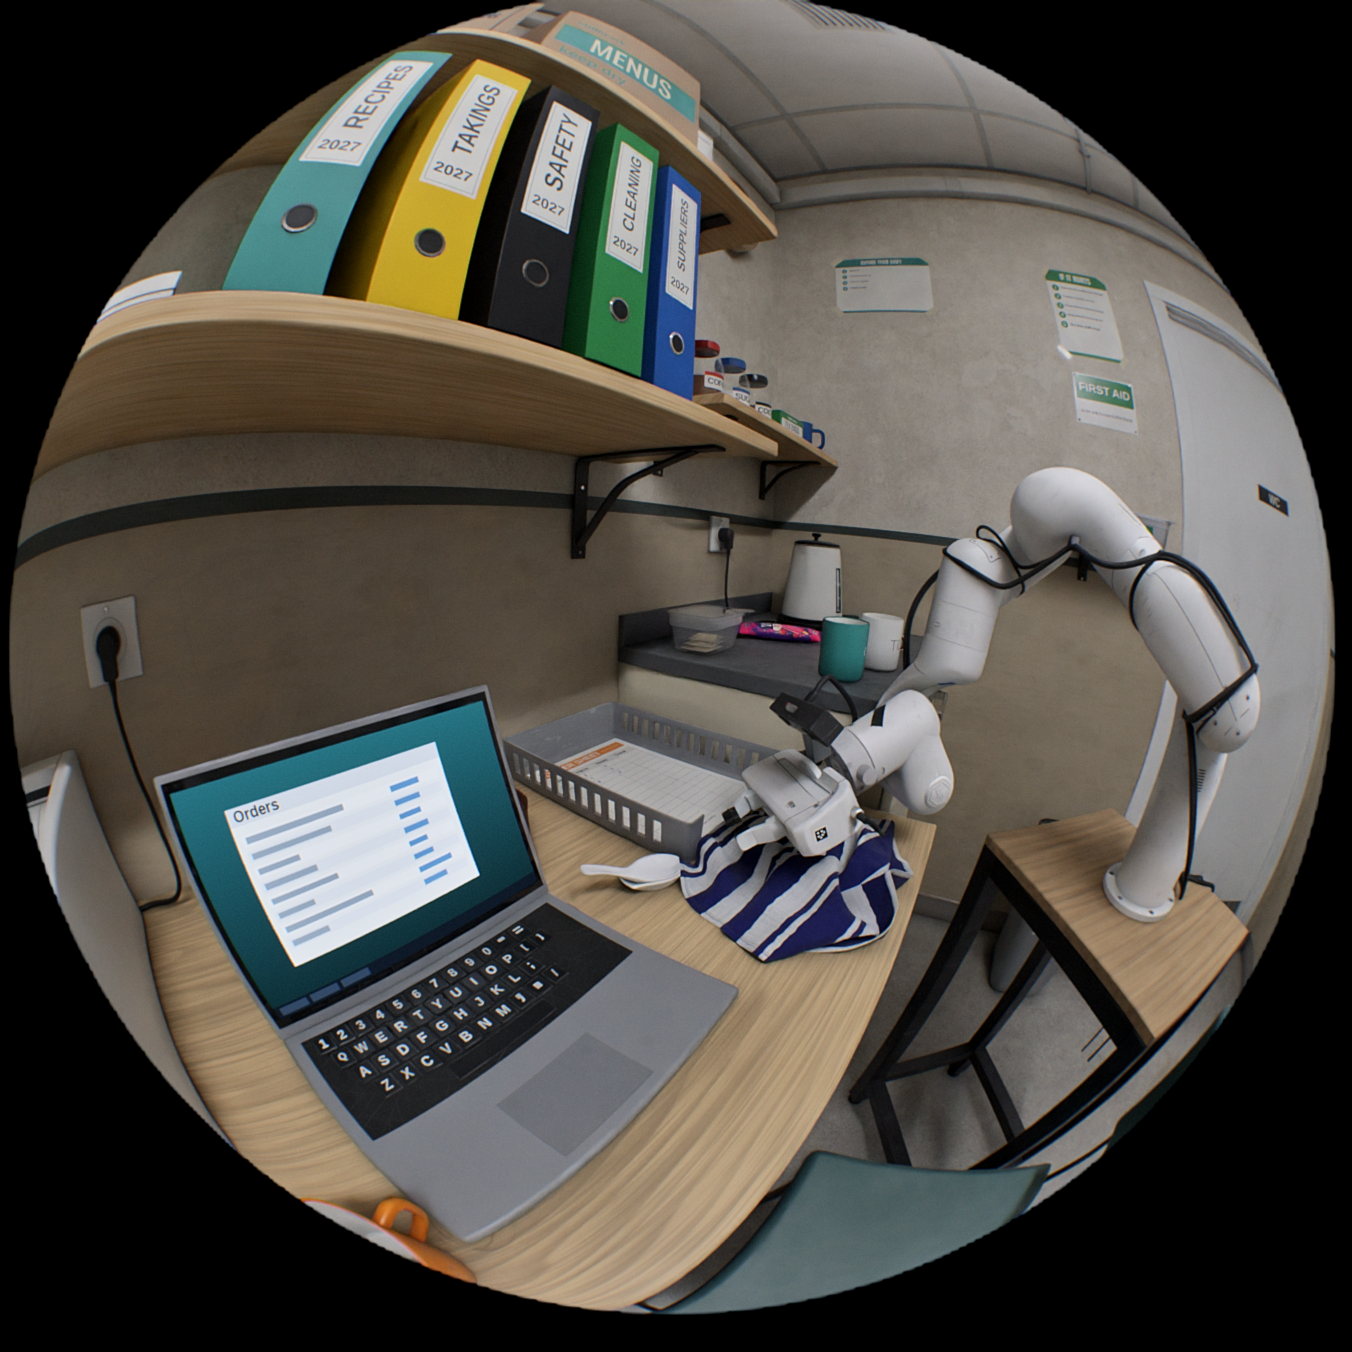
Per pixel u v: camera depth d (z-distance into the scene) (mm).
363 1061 211
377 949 297
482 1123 191
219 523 341
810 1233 191
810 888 458
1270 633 542
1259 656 586
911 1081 708
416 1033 255
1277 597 503
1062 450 903
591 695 903
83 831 136
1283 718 494
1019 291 833
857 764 491
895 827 621
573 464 764
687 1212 144
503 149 241
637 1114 225
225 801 227
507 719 745
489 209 257
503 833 432
